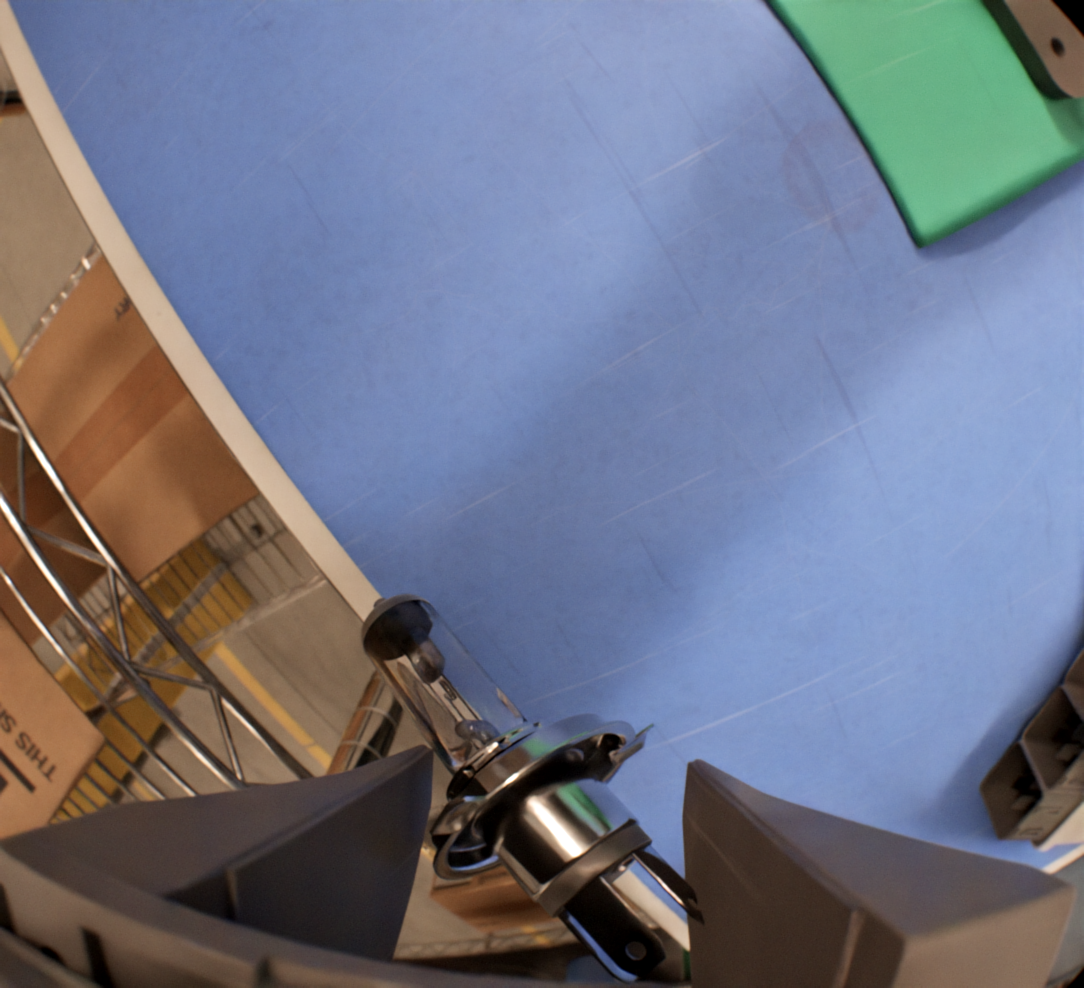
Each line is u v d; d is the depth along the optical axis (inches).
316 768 66.34
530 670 8.30
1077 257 4.83
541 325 6.33
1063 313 5.18
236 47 5.23
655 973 38.07
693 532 7.11
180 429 18.63
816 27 4.36
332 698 60.34
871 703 7.89
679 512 7.02
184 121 5.66
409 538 7.65
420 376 6.74
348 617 55.20
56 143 5.88
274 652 58.78
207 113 5.61
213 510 19.81
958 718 7.86
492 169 5.68
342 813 2.74
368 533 7.70
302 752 65.38
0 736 6.78
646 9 4.72
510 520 7.36
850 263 5.54
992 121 4.29
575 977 35.84
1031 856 9.53
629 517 7.14
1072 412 5.64
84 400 18.70
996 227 4.99
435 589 7.93
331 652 57.46
